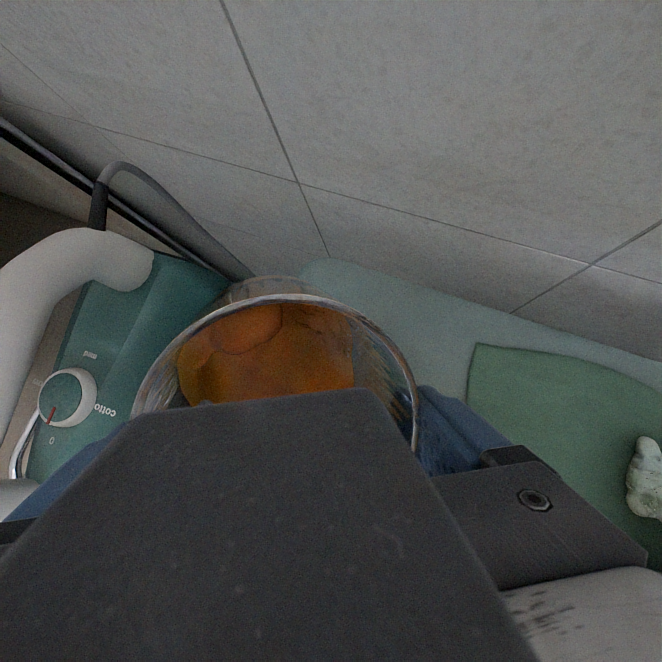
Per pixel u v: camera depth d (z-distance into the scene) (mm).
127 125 324
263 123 240
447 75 154
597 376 234
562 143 164
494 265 310
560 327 394
